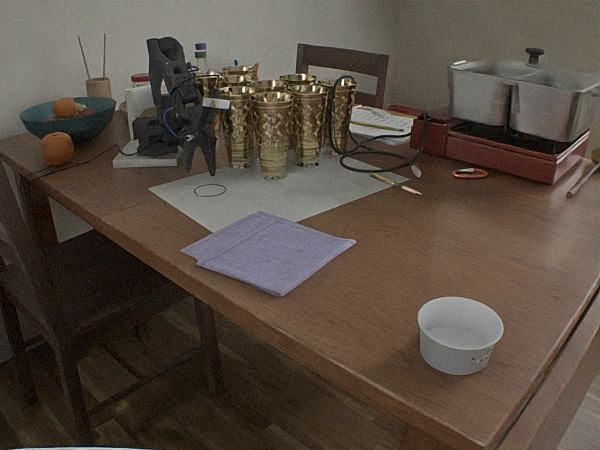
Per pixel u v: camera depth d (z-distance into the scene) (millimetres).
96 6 1466
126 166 1078
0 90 1338
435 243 780
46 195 1361
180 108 958
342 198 931
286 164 1017
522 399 496
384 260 735
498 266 717
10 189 853
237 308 643
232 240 781
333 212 878
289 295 656
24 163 1120
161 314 1847
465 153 1076
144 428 1363
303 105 1000
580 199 935
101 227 871
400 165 1071
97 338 1106
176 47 1006
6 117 1376
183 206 900
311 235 794
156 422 1385
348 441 1335
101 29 1505
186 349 1675
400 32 2608
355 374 528
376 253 753
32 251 920
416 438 559
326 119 1109
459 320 581
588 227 828
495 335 536
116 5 1513
